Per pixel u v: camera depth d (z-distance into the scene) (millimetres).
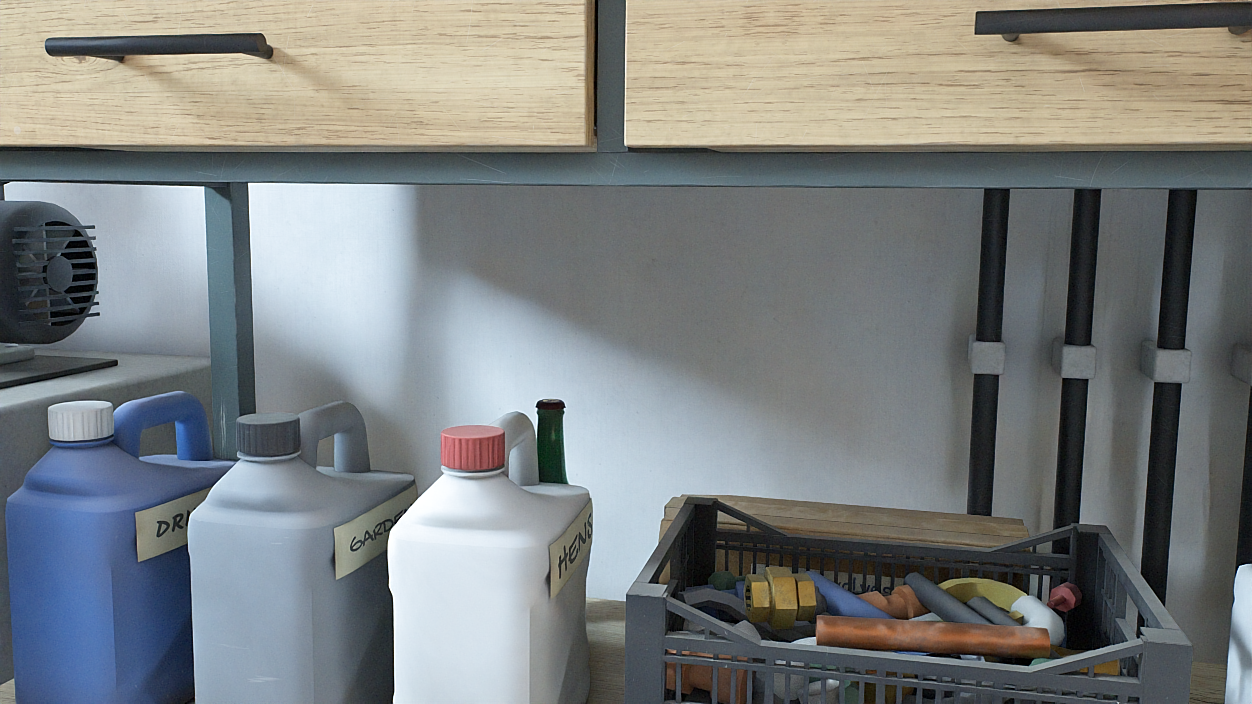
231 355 1277
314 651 857
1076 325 1129
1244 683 797
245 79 735
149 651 922
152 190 1459
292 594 849
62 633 905
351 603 889
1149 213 1165
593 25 688
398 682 835
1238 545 1126
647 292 1310
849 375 1263
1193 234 1100
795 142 651
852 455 1273
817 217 1250
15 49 775
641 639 786
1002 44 617
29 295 1233
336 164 745
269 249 1427
